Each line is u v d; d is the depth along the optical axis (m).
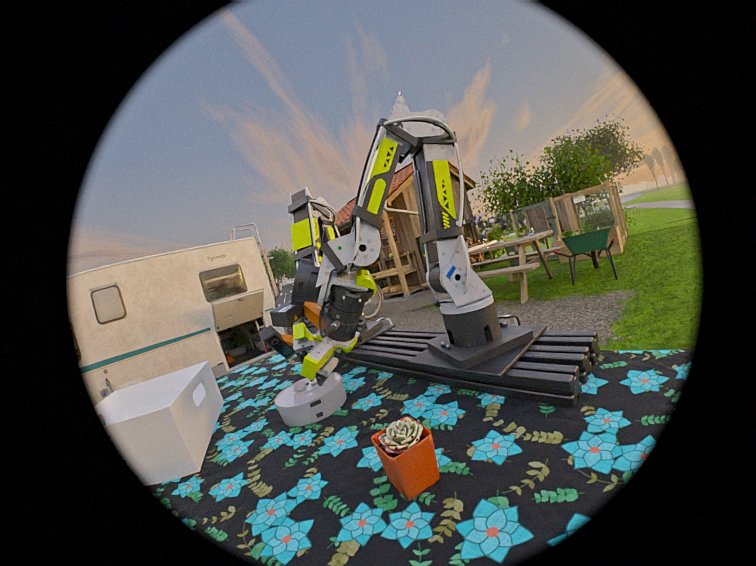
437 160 0.444
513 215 5.919
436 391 0.464
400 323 4.093
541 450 0.269
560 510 0.192
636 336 1.695
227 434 0.497
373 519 0.244
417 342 0.625
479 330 0.449
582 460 0.235
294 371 0.793
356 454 0.355
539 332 0.463
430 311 4.309
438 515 0.231
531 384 0.350
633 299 2.307
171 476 0.366
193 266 3.910
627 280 2.867
